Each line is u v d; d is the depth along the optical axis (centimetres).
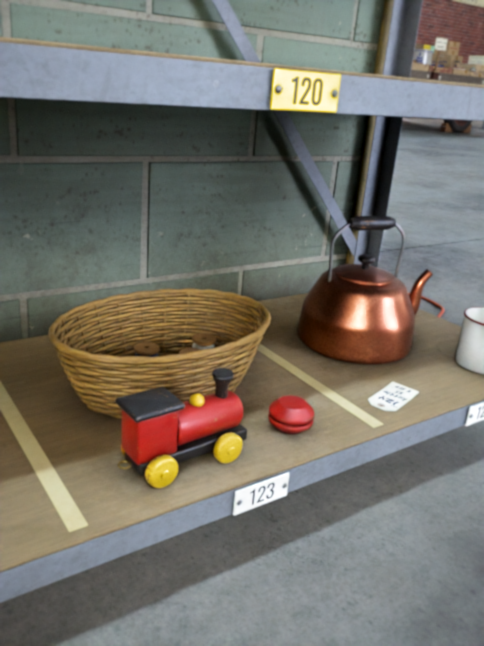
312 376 87.1
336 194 121.6
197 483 62.4
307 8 102.9
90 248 96.4
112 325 82.9
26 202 88.4
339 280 92.8
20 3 79.2
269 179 111.1
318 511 82.8
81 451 65.9
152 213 100.3
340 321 90.2
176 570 71.0
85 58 39.3
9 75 37.2
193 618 65.0
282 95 48.2
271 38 101.2
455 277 193.9
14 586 51.2
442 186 381.3
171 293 87.1
